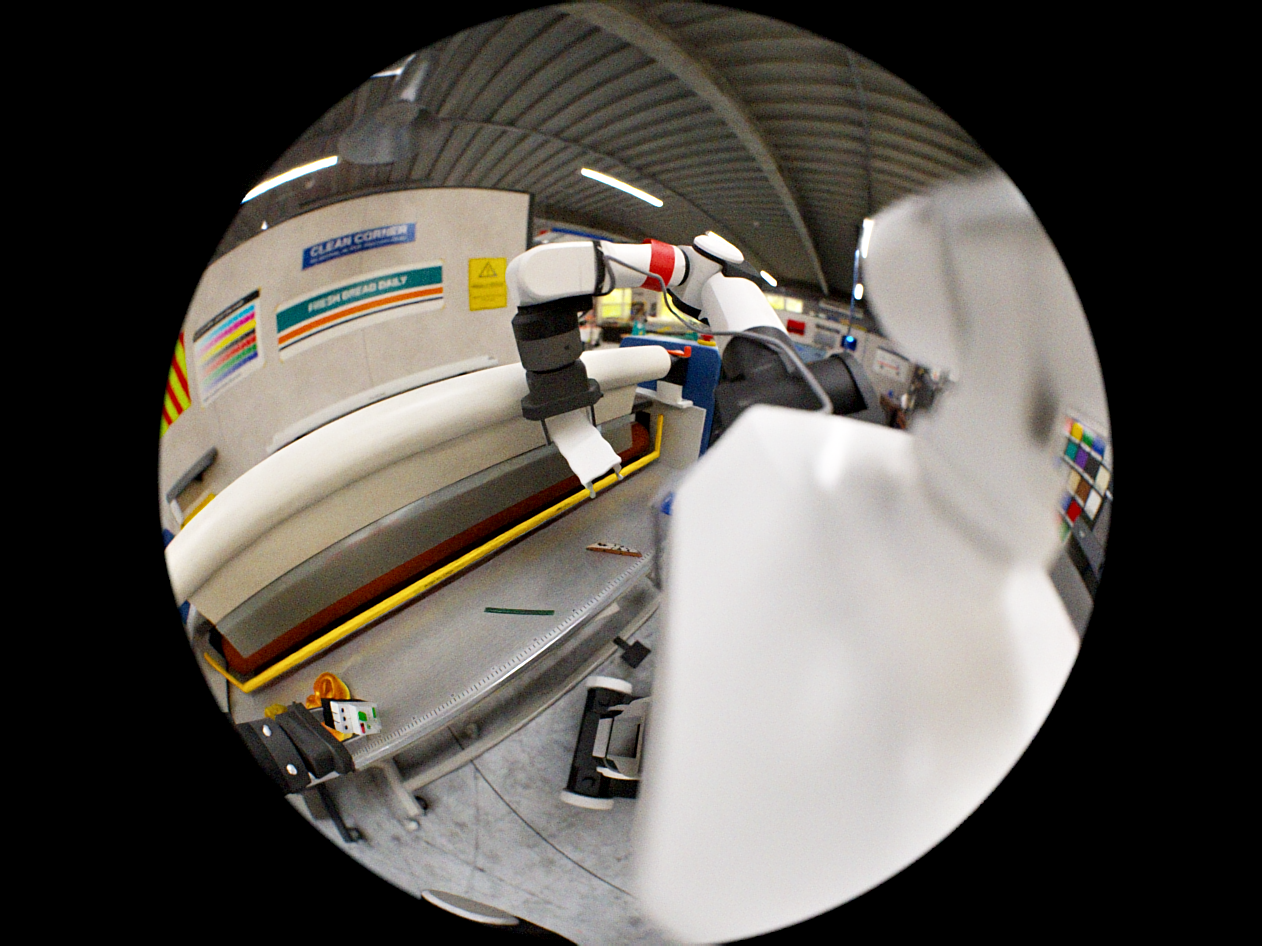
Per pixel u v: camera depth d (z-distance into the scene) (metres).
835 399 0.186
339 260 0.571
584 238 3.440
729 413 0.227
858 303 6.002
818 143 0.815
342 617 0.331
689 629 0.071
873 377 4.352
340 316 0.771
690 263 0.322
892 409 3.088
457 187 0.851
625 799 0.557
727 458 0.123
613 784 0.543
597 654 1.064
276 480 0.135
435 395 0.318
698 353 0.757
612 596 0.540
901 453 0.097
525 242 1.478
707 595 0.076
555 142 1.366
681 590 0.086
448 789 0.411
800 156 1.157
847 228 2.287
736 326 0.262
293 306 0.452
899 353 3.687
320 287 0.559
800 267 5.496
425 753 0.523
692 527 0.107
